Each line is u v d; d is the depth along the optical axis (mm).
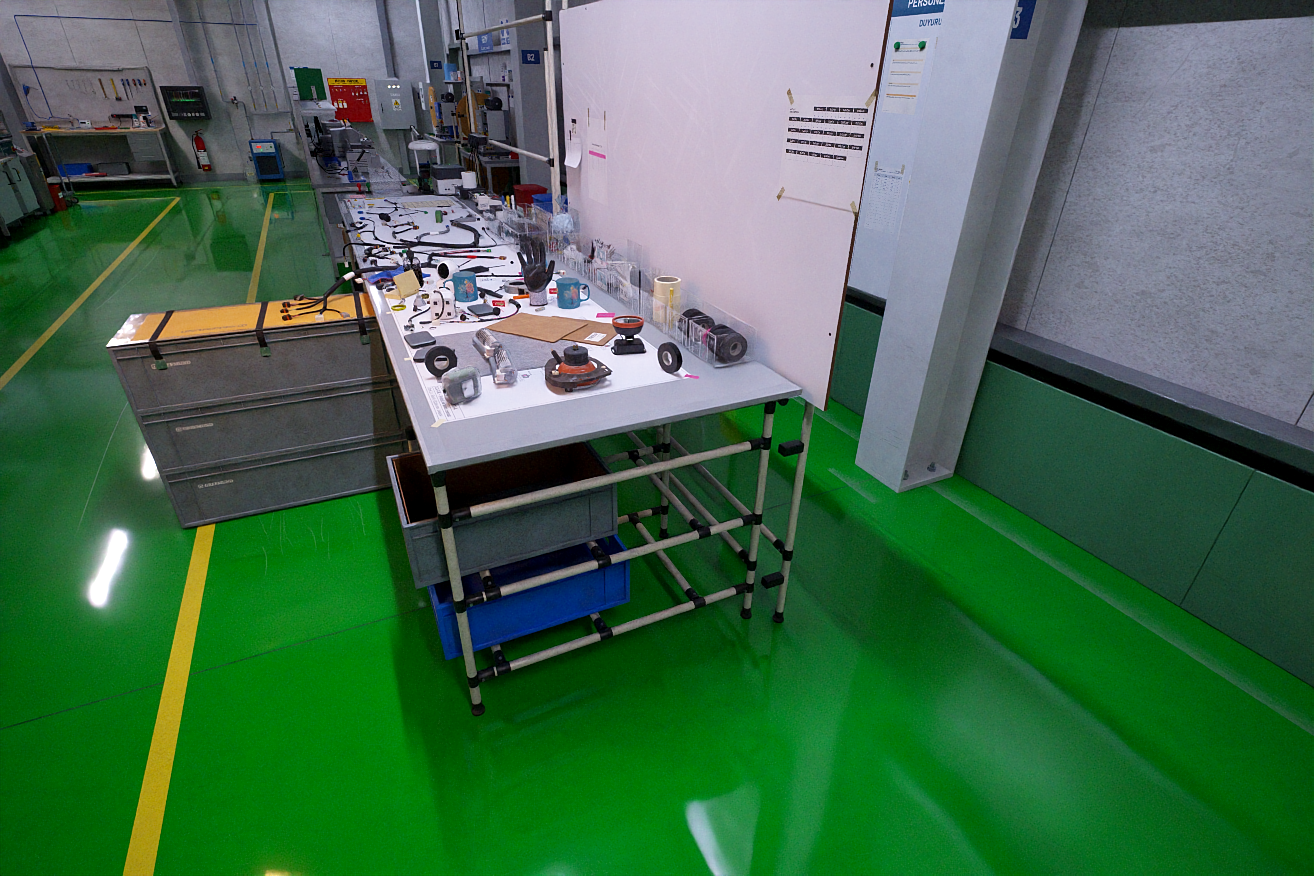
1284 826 1693
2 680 2049
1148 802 1746
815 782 1784
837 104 1536
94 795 1726
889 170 3138
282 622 2281
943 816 1705
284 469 2798
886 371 2958
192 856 1594
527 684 2061
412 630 2256
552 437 1581
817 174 1645
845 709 1993
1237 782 1799
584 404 1744
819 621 2319
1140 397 2343
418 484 2047
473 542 1791
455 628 1899
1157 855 1625
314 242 7525
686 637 2244
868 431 3145
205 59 11027
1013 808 1727
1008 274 2695
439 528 1725
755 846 1632
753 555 2189
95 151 10947
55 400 3806
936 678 2102
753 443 1954
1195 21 2113
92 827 1653
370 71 12089
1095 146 2457
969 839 1654
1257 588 2171
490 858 1599
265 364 2579
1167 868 1599
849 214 1574
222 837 1635
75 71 10390
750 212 1939
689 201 2248
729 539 2321
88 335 4758
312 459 2828
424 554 1741
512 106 8501
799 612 2357
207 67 11084
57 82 10358
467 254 3217
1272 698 2050
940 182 2502
